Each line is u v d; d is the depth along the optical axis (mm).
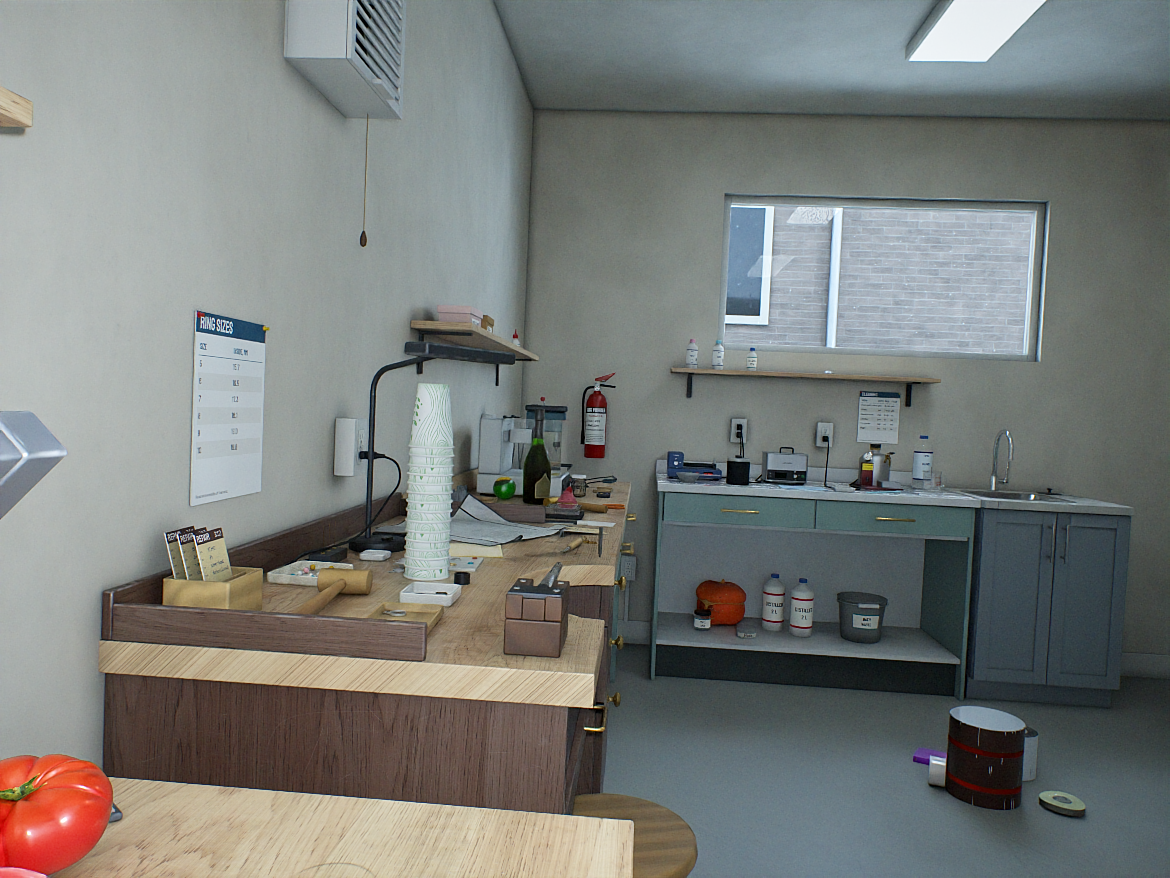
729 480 3818
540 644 1010
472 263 2998
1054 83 3679
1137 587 4142
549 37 3445
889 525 3654
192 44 1141
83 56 927
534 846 615
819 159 4197
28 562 879
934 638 4010
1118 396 4120
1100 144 4088
